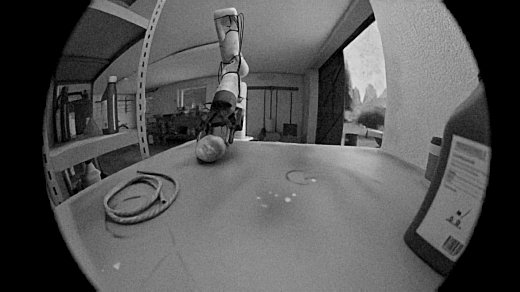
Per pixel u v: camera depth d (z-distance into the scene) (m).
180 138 4.297
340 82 1.771
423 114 0.314
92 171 0.264
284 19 1.135
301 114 3.739
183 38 1.330
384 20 0.381
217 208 0.148
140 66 0.267
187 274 0.058
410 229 0.064
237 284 0.060
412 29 0.217
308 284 0.060
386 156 0.354
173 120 3.517
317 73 2.715
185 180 0.203
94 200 0.074
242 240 0.105
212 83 3.761
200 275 0.061
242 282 0.063
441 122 0.211
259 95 3.731
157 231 0.090
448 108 0.164
